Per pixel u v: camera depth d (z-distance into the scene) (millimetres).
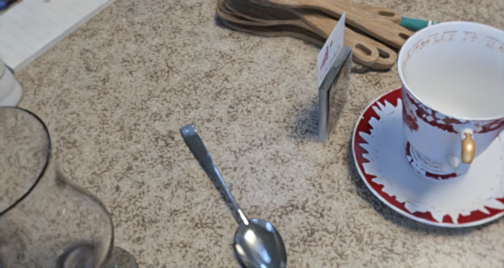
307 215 447
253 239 436
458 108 446
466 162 337
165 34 610
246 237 436
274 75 552
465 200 431
